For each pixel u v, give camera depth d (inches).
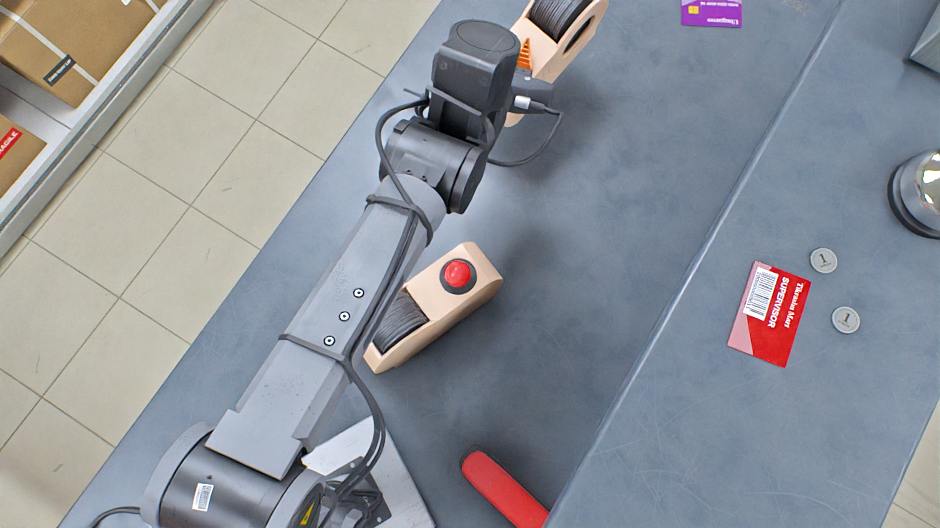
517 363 31.97
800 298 23.23
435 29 36.33
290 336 16.07
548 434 31.18
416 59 35.90
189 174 70.50
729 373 22.68
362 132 34.90
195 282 67.70
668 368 22.73
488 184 34.17
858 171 24.39
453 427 31.28
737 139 34.67
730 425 22.27
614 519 21.59
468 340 32.25
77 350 66.14
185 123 71.90
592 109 35.13
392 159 19.46
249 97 72.60
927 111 24.93
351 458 30.58
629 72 35.63
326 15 74.95
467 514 30.36
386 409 31.50
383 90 35.47
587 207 33.83
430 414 31.43
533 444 31.07
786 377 22.64
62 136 65.64
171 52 73.60
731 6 36.48
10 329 66.69
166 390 31.78
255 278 33.06
